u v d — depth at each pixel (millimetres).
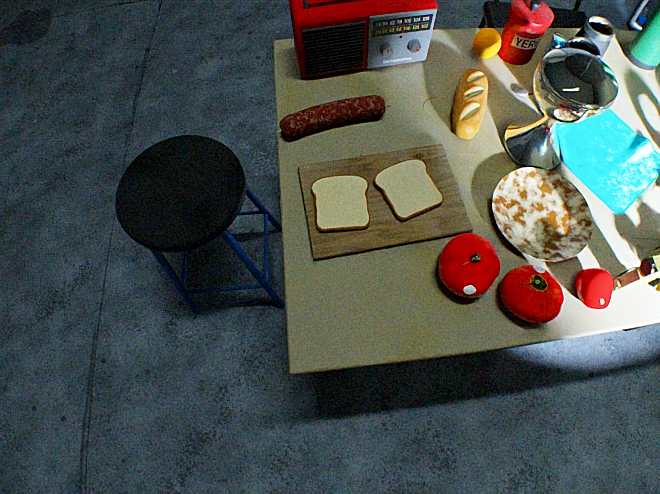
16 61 1949
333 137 801
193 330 1370
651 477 1162
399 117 824
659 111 849
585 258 697
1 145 1707
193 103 1790
